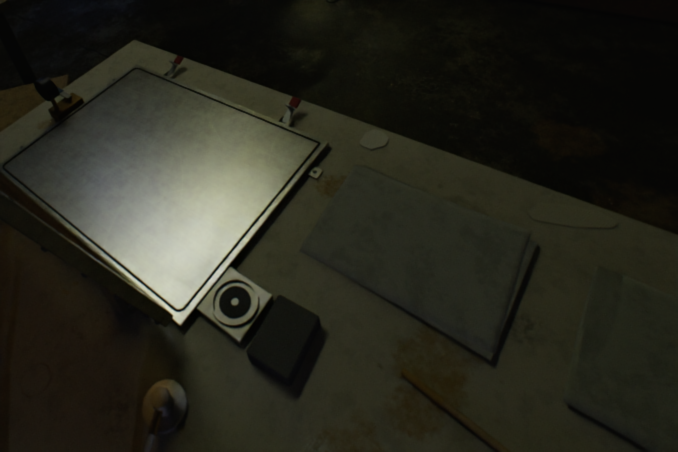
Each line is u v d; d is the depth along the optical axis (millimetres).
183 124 1191
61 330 830
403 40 2625
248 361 737
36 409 735
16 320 860
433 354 700
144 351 776
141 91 1336
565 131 1934
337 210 916
